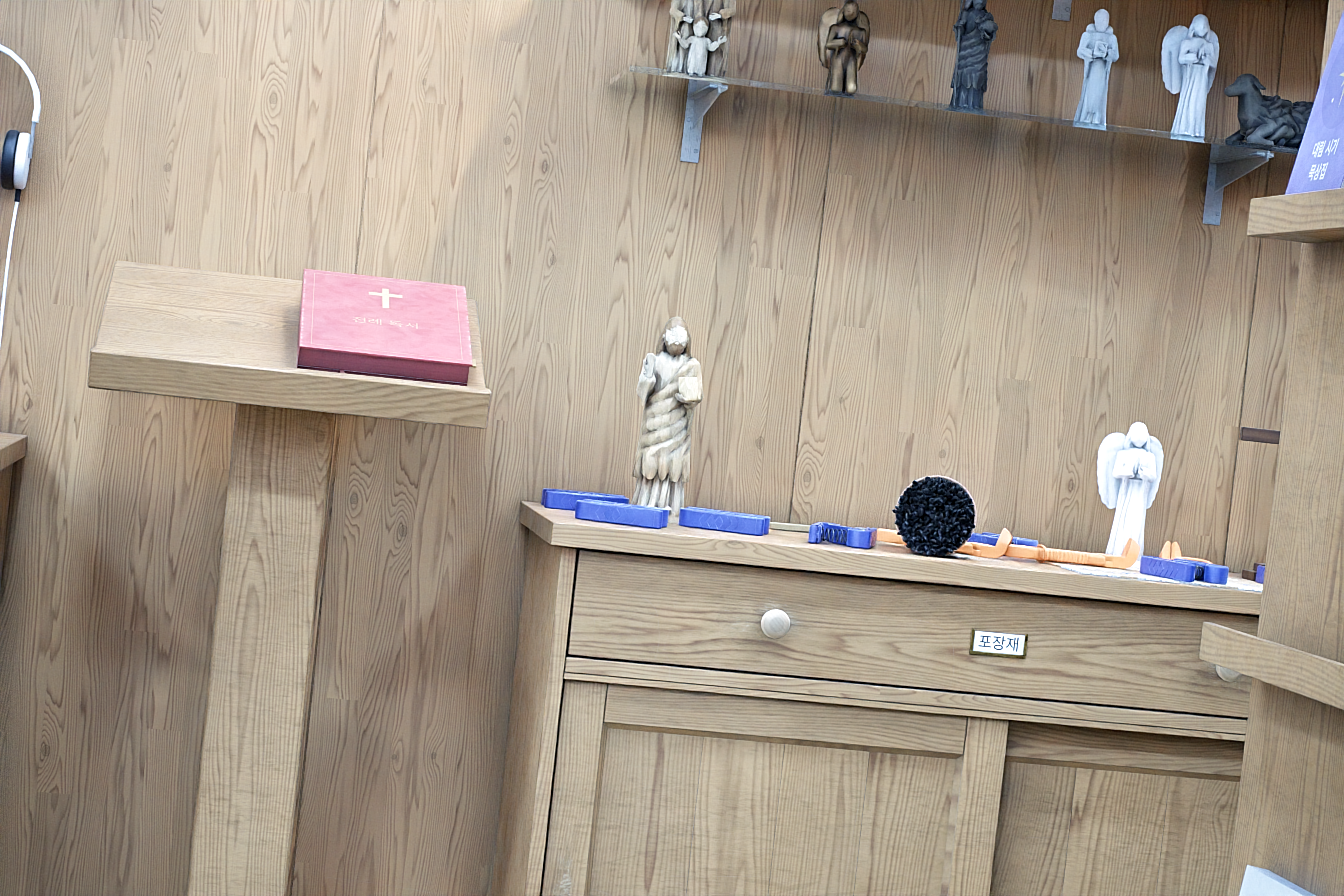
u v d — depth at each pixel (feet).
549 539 11.454
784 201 12.898
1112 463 12.793
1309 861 7.332
